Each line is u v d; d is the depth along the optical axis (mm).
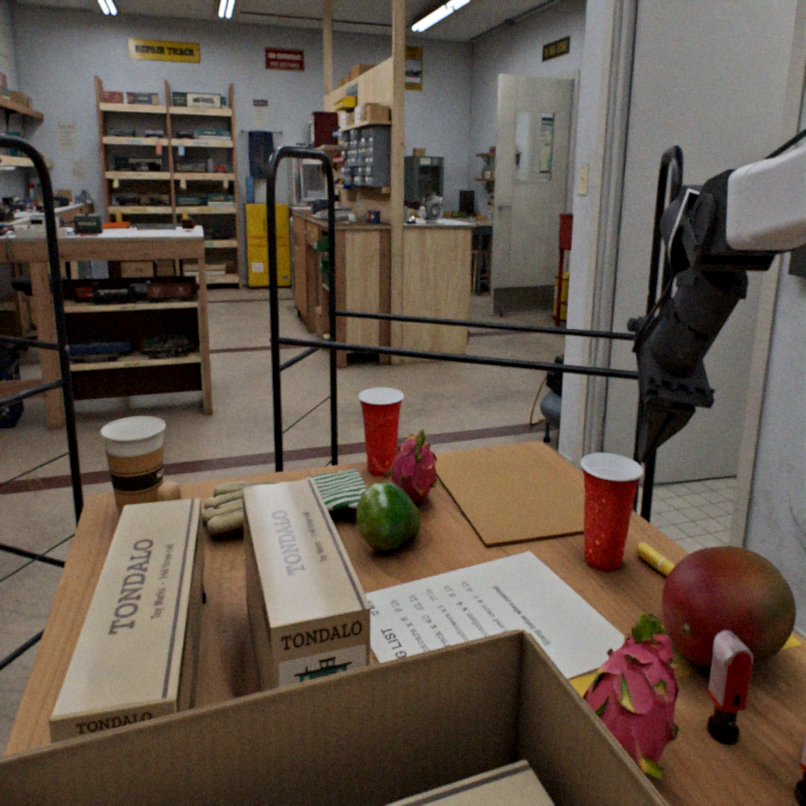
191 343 4443
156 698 463
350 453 3697
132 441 916
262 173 9108
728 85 3000
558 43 7537
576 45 7202
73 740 353
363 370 5293
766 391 2191
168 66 8539
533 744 437
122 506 945
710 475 3436
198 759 376
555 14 7573
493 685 442
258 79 8915
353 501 964
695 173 3050
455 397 4677
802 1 1975
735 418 3400
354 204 6373
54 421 3954
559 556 899
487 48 9310
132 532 677
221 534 913
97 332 4242
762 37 2992
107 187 8516
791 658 713
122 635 526
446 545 921
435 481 1019
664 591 701
